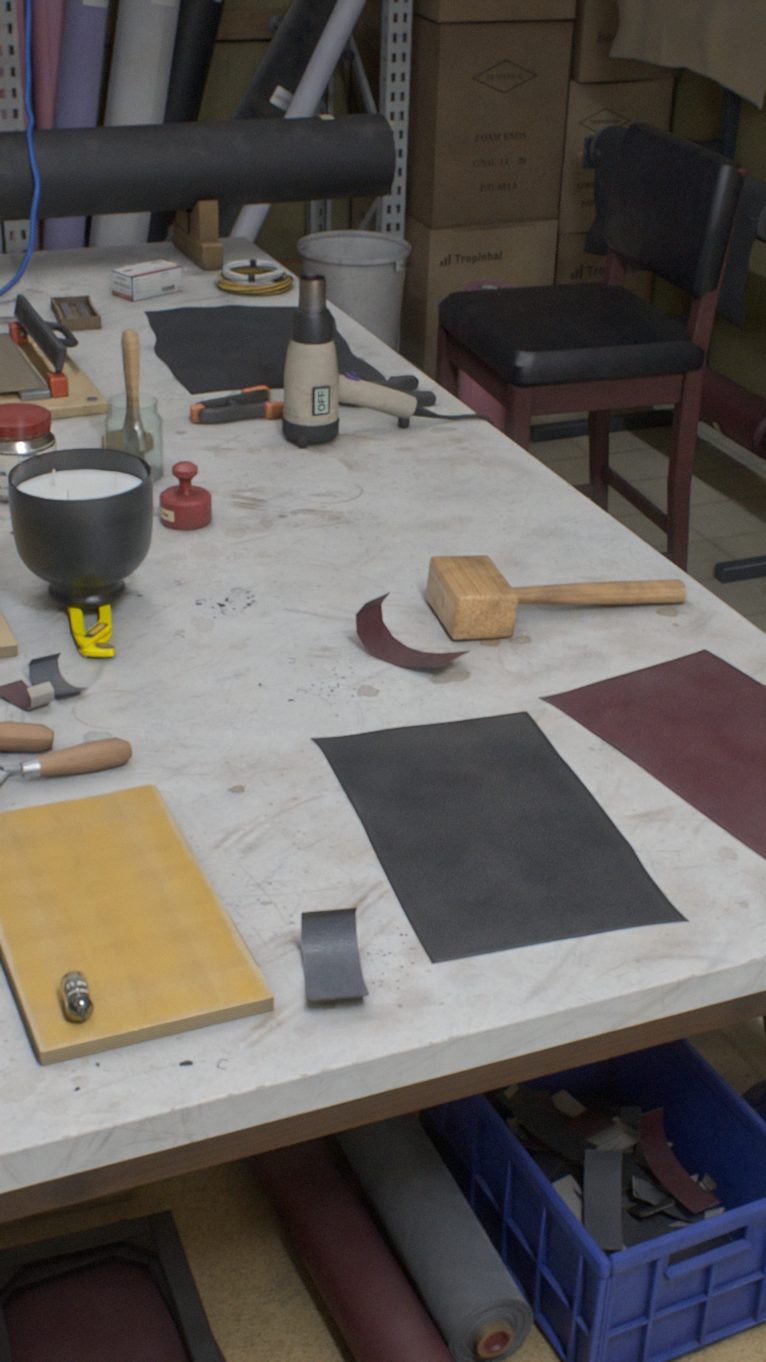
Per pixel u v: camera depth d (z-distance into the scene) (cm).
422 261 489.1
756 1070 261.2
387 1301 184.2
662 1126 203.2
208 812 165.4
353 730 179.9
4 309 304.5
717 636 201.6
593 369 325.4
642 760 176.3
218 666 191.2
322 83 458.4
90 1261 191.8
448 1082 149.0
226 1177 211.2
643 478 470.0
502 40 465.2
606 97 486.3
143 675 188.9
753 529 441.8
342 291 450.9
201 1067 133.9
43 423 226.9
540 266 499.3
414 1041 137.4
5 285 317.5
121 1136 129.1
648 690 189.4
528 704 185.9
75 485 199.8
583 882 157.1
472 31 460.5
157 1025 136.0
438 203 478.7
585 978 145.1
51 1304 187.7
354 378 251.4
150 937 145.6
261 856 159.3
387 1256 190.9
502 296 350.2
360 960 146.2
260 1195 208.7
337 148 332.0
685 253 328.2
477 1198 202.9
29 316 273.1
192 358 283.8
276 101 462.9
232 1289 196.0
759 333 477.6
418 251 490.6
